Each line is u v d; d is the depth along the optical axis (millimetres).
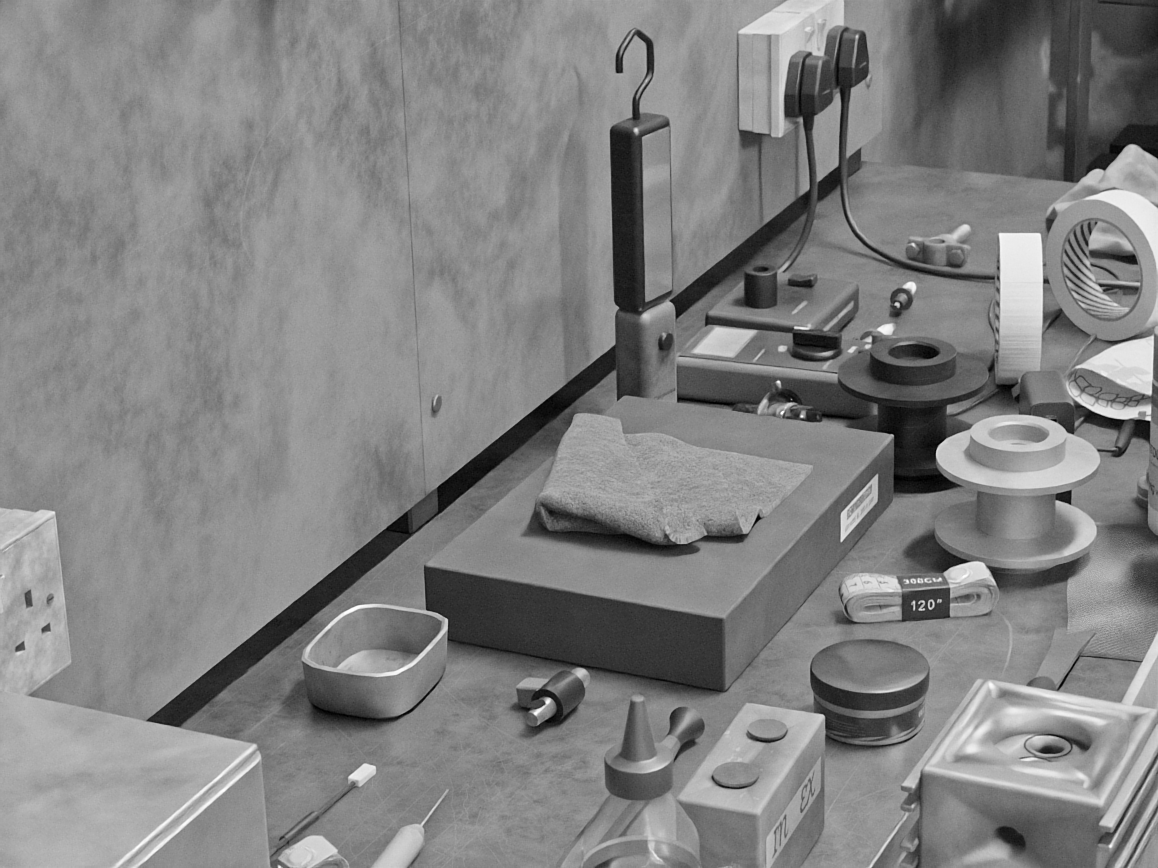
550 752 1623
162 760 1227
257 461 1680
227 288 1622
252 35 1609
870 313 2274
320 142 1695
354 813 1565
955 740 1404
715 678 1682
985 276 2330
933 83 2896
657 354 2016
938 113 2925
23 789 1207
